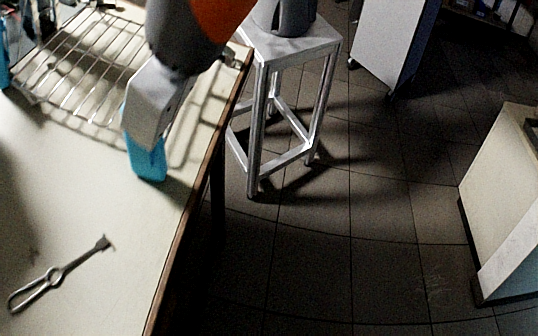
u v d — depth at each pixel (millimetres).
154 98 275
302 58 1078
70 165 321
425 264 1183
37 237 217
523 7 3972
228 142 1237
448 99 2366
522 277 980
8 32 404
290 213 1200
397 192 1490
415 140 1866
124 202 334
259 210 1154
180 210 373
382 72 2103
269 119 1601
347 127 1772
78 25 545
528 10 3996
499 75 3012
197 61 290
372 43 2118
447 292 1086
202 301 673
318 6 2911
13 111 310
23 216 221
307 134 1438
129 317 224
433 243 1286
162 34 263
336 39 1195
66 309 183
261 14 1069
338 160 1546
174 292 699
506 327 974
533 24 4082
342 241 1174
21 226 210
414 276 1122
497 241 1126
